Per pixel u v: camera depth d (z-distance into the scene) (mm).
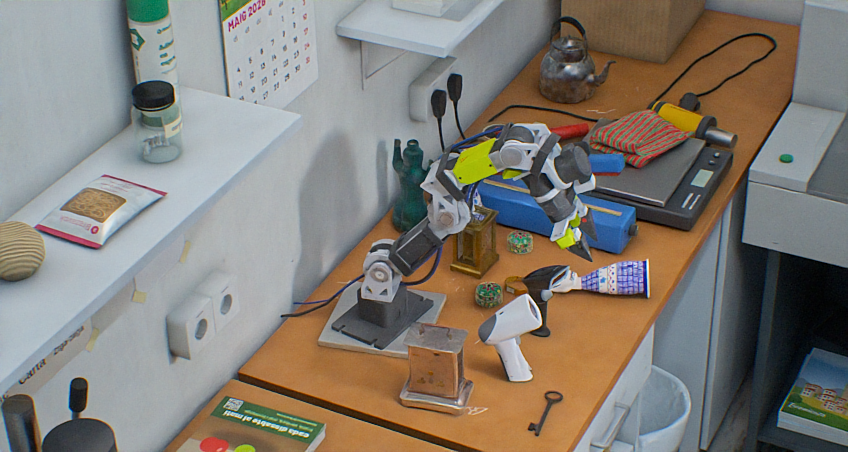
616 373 2983
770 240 3579
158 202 2323
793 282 3920
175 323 2755
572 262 3290
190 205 2314
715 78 3948
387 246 3029
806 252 3550
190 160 2422
